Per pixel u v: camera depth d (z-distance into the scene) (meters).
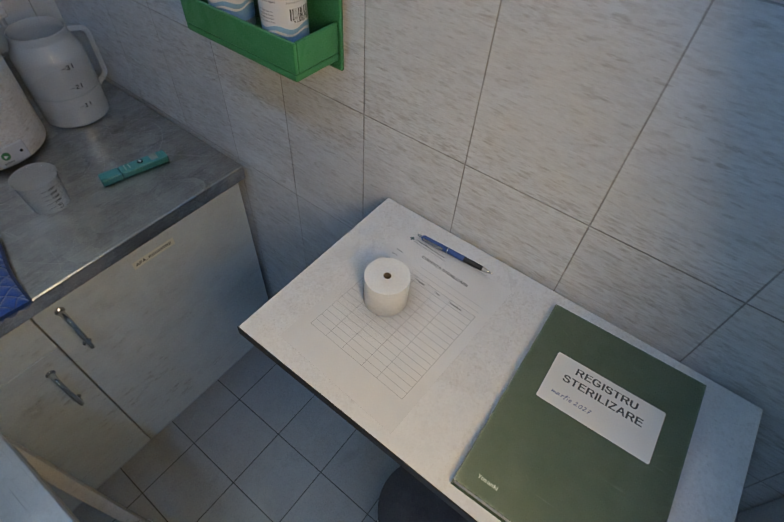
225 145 1.169
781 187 0.472
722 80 0.449
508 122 0.624
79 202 1.050
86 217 1.022
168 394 1.441
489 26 0.561
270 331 0.678
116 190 1.079
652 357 0.650
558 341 0.660
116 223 1.014
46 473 0.901
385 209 0.846
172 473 1.536
